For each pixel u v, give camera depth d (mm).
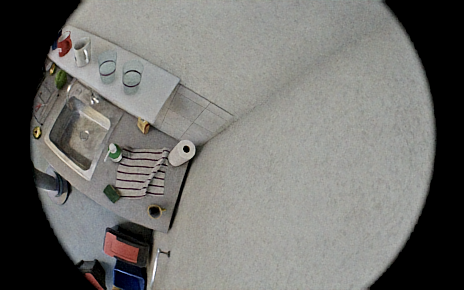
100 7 252
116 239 783
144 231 1313
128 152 799
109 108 789
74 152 659
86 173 585
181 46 447
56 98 499
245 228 348
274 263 224
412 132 109
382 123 173
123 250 776
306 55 385
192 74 549
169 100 692
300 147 335
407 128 120
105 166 683
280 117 453
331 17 254
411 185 88
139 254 859
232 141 661
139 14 330
